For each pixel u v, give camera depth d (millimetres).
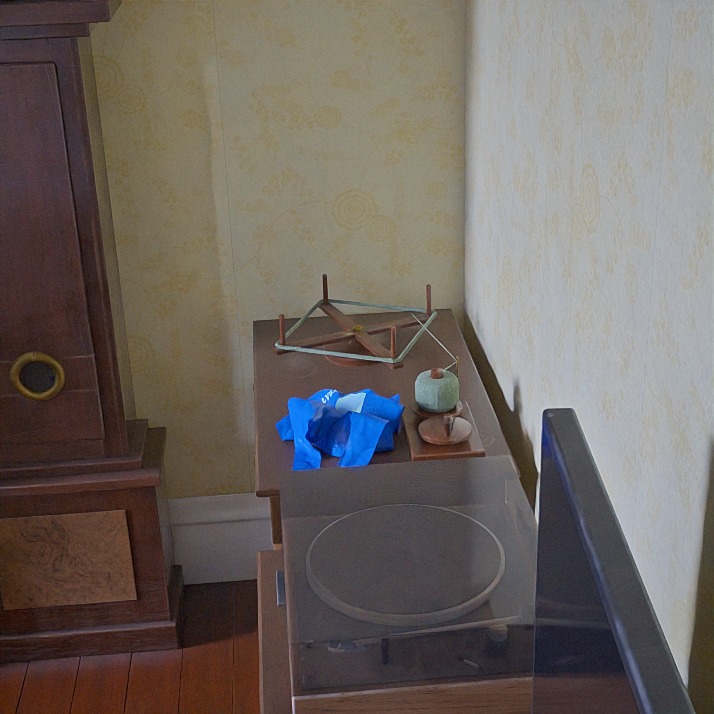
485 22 2317
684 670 1372
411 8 2518
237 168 2624
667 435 1379
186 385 2827
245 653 2772
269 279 2737
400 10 2517
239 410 2867
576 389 1789
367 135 2620
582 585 1026
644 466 1475
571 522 1069
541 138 1911
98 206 2401
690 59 1227
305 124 2598
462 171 2673
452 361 2492
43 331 2479
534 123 1953
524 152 2043
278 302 2762
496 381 2447
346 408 2199
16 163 2332
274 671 1608
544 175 1906
